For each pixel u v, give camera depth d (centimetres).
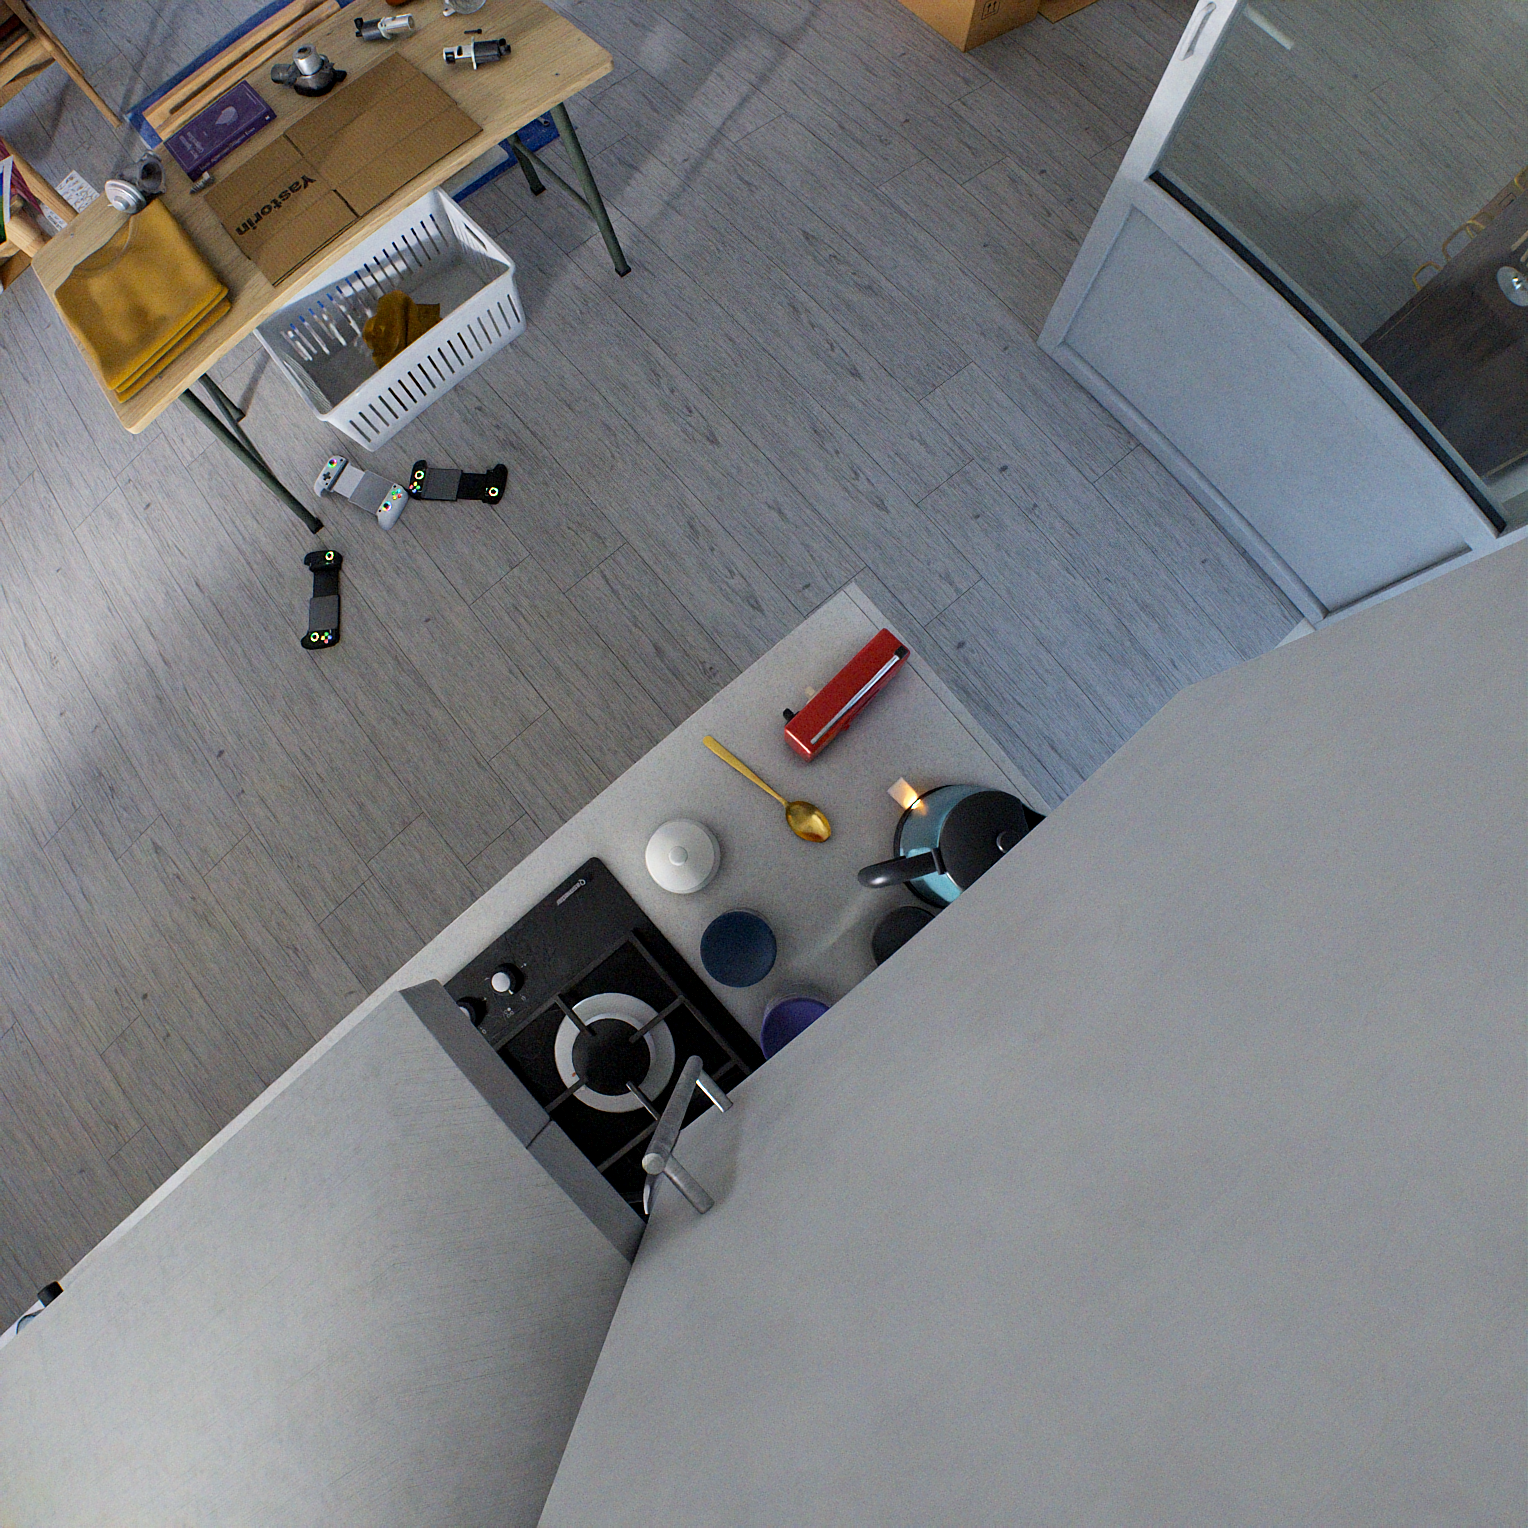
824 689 104.5
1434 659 25.6
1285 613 207.9
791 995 101.9
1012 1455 11.6
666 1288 30.1
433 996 40.2
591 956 110.6
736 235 217.3
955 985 39.3
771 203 218.3
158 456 211.9
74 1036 197.1
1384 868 18.3
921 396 212.7
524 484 210.4
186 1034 197.5
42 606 208.0
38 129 225.2
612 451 211.2
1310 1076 14.5
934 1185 22.7
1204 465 200.5
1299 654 40.6
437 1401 29.7
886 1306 18.6
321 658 206.4
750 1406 18.4
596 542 209.0
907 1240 20.9
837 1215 25.6
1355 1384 8.4
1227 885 25.1
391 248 198.7
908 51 224.3
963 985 38.3
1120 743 204.8
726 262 216.4
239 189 137.1
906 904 112.1
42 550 209.6
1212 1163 14.6
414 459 211.2
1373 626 34.2
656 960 108.6
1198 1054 18.4
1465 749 19.3
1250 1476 8.3
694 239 217.1
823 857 112.6
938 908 112.0
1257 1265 11.5
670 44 224.4
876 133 220.9
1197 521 210.0
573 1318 33.9
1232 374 169.9
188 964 199.2
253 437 212.2
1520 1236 8.2
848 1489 13.3
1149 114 131.6
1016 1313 15.0
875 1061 38.0
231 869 201.5
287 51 141.5
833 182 219.1
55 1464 31.4
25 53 184.2
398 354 203.1
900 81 223.0
